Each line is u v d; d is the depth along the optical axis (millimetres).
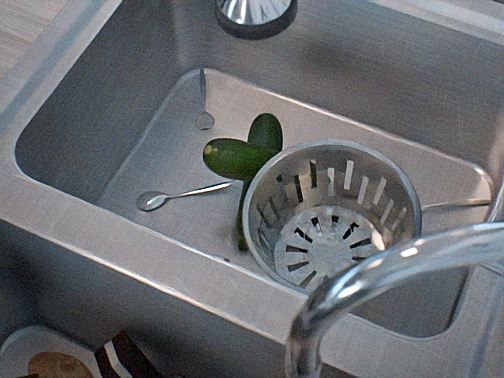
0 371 1122
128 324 1032
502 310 890
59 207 984
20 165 1048
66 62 1111
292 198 1229
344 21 1217
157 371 1066
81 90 1146
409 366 870
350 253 1210
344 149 1200
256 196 1166
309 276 1198
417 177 1293
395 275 546
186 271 935
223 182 1279
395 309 1168
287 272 1193
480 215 1253
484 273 930
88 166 1220
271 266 1171
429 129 1296
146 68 1296
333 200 1251
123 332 1042
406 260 545
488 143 1259
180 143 1333
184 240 1233
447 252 542
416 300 1176
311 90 1351
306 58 1305
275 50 1323
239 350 945
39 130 1082
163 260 943
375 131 1343
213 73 1415
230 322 905
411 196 1143
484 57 1152
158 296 938
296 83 1355
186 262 941
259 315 904
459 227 553
